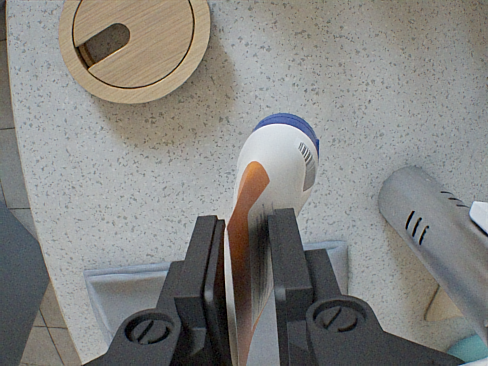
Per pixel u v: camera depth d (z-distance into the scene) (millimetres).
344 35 258
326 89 274
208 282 75
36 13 220
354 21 254
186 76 240
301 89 272
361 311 65
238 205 82
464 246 211
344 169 303
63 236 295
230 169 290
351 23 255
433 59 273
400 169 308
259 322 353
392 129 294
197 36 230
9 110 1074
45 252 299
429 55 271
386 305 379
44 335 1483
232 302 79
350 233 331
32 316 1019
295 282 70
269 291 120
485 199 341
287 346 74
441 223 237
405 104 286
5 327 884
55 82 244
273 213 109
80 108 255
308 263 90
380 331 57
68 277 312
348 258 342
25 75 237
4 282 988
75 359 1566
